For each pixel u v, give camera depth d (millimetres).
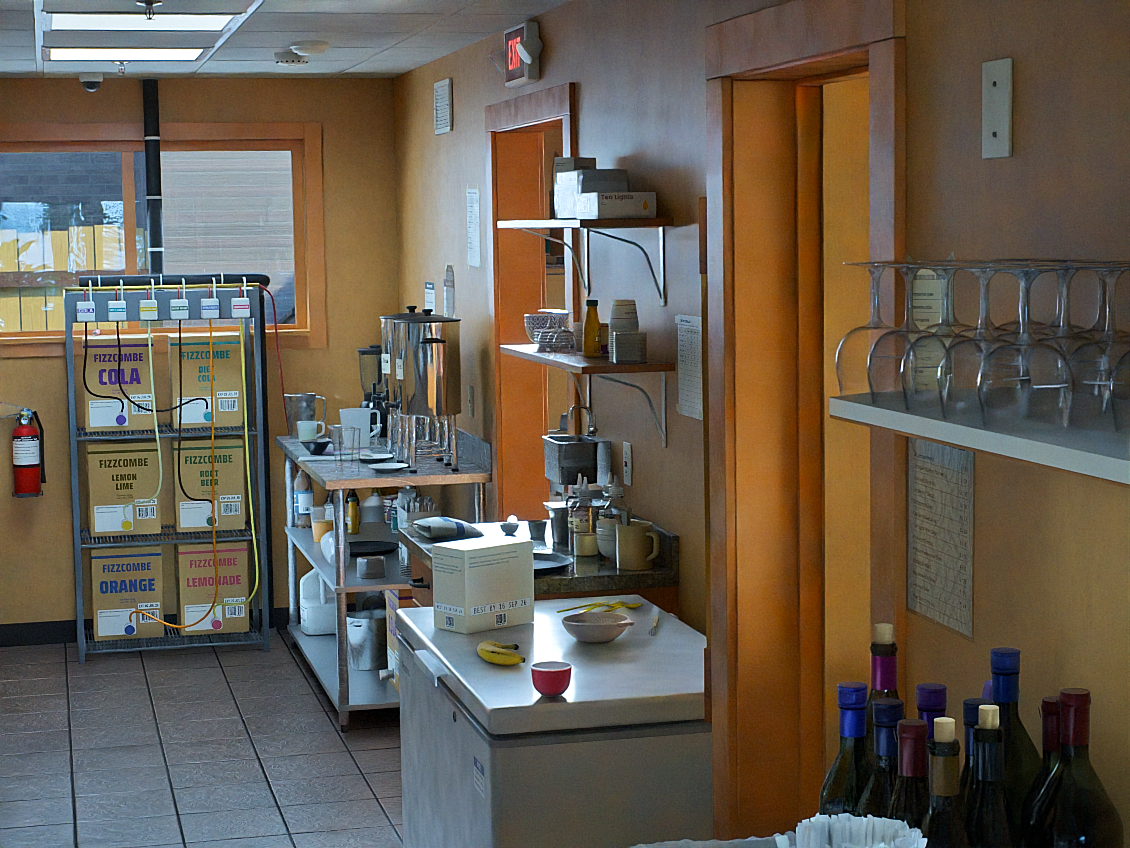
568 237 6166
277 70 8595
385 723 7512
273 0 5939
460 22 6680
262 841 6094
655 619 4799
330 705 7807
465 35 7148
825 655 3591
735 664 3582
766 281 3529
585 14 5948
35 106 8839
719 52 3487
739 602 3569
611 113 5719
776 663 3595
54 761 7050
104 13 6184
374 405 7765
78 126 8873
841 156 3518
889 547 2861
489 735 4019
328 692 7594
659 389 5371
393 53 7848
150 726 7523
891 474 2844
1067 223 2366
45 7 6020
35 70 8398
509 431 7278
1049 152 2402
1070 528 2387
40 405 8953
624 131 5599
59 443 8986
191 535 9155
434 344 7363
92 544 8913
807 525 3574
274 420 9198
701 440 5041
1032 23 2431
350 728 7447
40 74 8684
